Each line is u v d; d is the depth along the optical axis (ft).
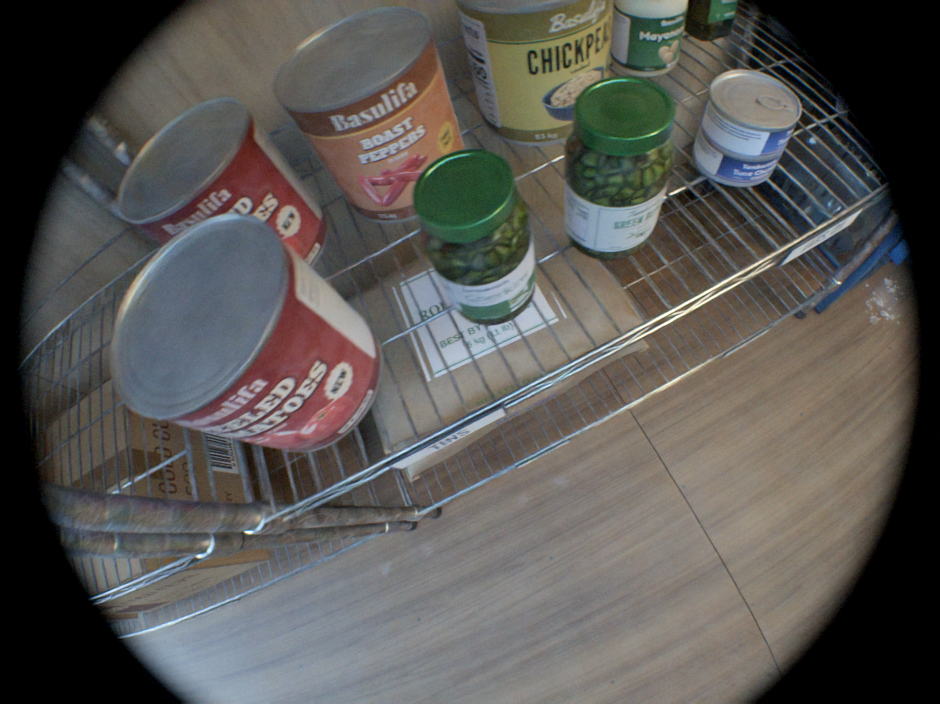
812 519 2.350
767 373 2.763
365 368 1.111
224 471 2.495
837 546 2.239
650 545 2.542
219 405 0.744
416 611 2.693
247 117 1.058
